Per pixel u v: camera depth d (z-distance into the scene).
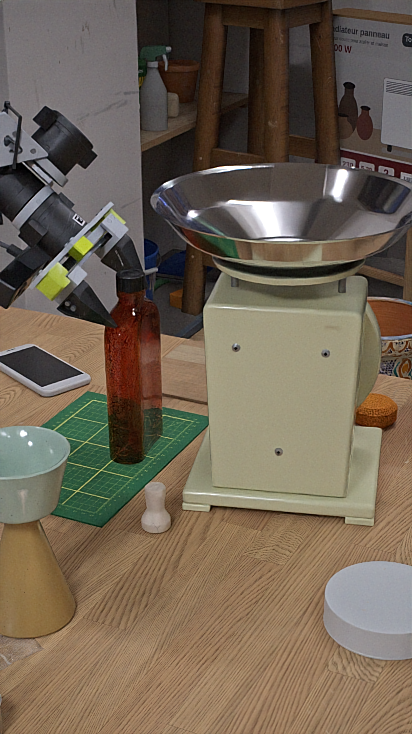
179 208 1.171
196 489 1.213
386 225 1.158
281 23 3.360
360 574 1.064
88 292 1.218
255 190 1.236
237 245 1.029
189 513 1.216
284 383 1.150
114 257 1.288
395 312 3.203
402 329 3.201
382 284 4.123
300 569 1.121
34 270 1.268
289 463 1.186
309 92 4.018
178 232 1.086
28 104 2.798
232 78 4.124
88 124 3.061
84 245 1.219
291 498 1.196
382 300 3.207
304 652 1.007
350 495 1.199
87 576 1.113
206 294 4.047
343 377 1.136
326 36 3.556
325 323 1.116
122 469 1.298
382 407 1.379
